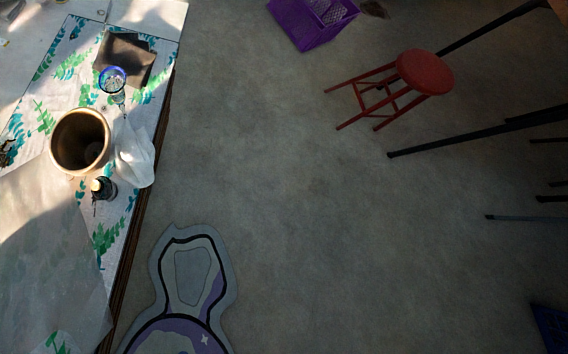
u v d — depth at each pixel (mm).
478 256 1126
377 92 1507
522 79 1547
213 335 996
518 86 1525
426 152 1341
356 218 1197
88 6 562
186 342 986
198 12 1807
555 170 1297
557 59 1615
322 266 1110
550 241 1152
